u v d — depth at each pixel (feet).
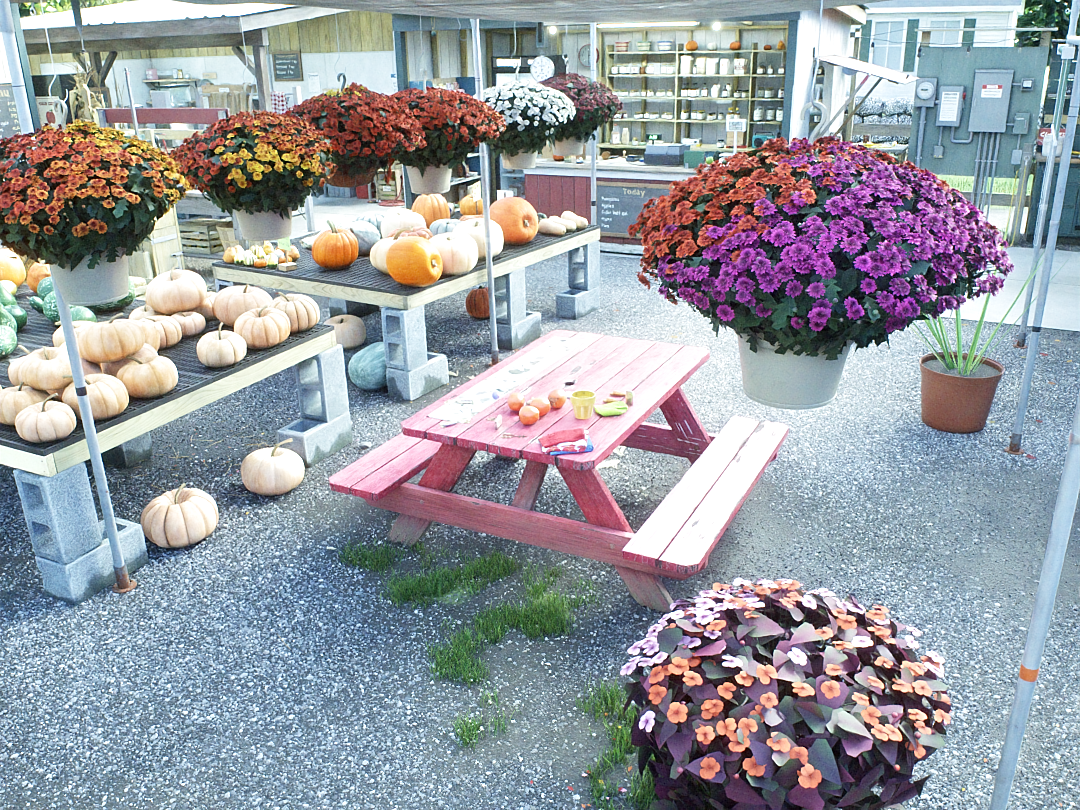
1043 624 7.306
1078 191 31.598
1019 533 13.919
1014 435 16.446
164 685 11.036
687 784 8.535
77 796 9.407
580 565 13.409
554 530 12.425
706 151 36.994
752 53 35.653
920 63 33.540
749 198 6.461
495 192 41.100
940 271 6.126
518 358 14.816
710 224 6.920
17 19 32.960
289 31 45.684
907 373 20.543
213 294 17.405
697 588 12.760
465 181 36.682
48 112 42.397
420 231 21.621
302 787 9.494
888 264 5.908
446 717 10.453
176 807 9.259
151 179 10.342
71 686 11.065
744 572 13.122
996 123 32.767
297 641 11.820
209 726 10.378
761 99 36.095
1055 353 21.574
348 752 9.955
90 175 9.833
